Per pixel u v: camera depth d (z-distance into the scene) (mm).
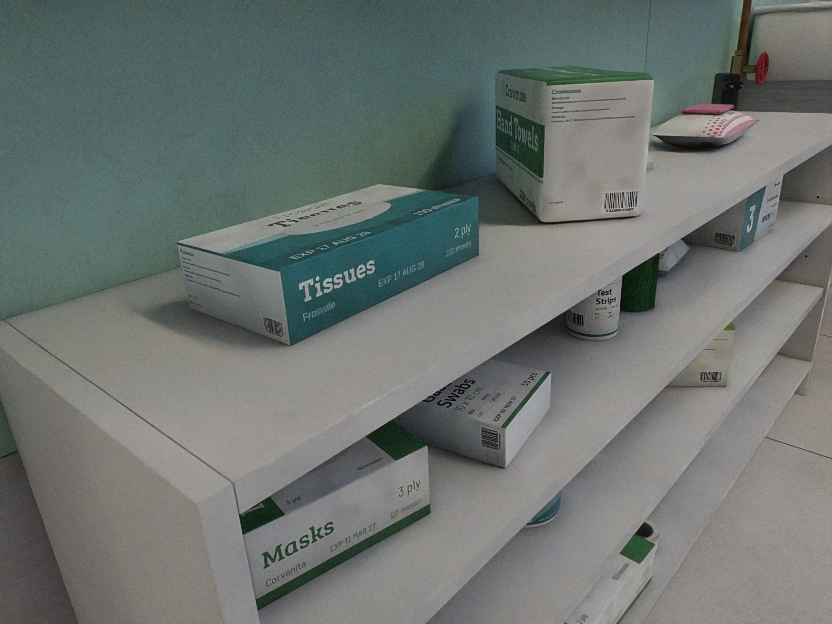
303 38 602
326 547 451
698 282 943
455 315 430
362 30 653
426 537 486
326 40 622
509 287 473
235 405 335
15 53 435
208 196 566
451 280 493
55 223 478
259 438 305
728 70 1472
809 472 1211
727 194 701
